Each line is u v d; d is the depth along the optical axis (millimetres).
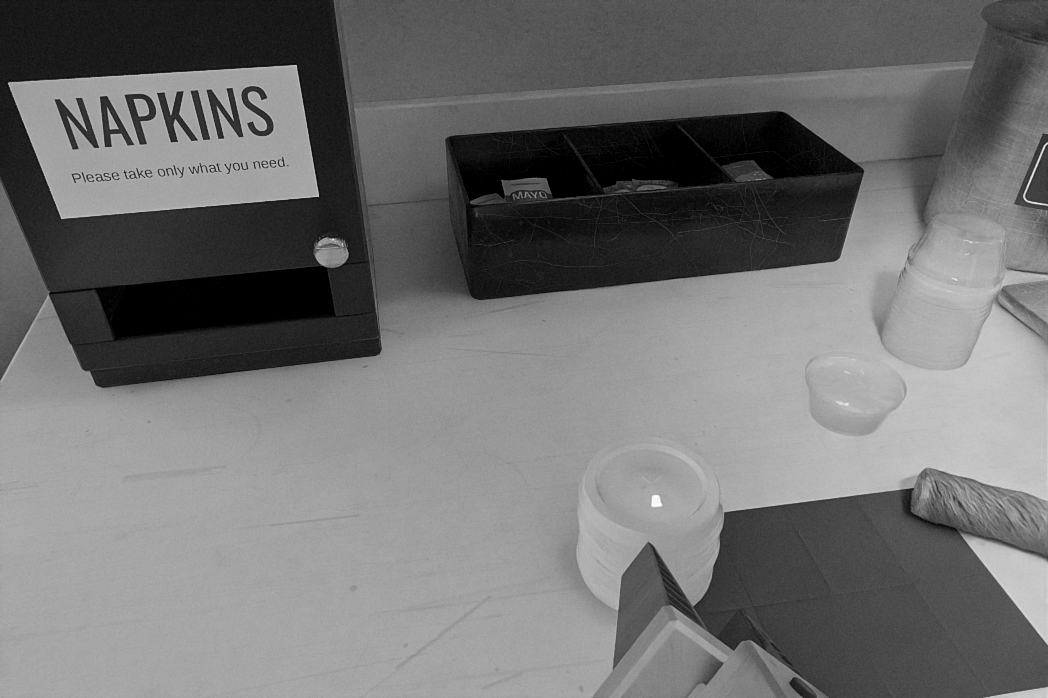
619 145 730
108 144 437
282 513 448
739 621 301
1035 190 619
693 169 696
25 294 777
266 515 447
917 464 477
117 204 458
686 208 614
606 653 375
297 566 418
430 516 446
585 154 729
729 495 457
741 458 482
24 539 434
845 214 647
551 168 731
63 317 494
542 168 729
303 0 414
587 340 585
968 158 653
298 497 458
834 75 785
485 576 412
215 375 553
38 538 435
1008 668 366
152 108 431
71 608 397
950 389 535
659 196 603
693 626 194
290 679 365
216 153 452
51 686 363
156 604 399
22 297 779
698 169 685
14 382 548
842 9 765
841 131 824
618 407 522
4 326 793
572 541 430
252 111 442
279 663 372
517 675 366
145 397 534
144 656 375
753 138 753
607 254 626
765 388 538
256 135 450
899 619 388
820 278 656
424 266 676
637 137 729
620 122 770
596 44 739
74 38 404
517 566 417
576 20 723
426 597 401
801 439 496
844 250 695
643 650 192
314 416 517
